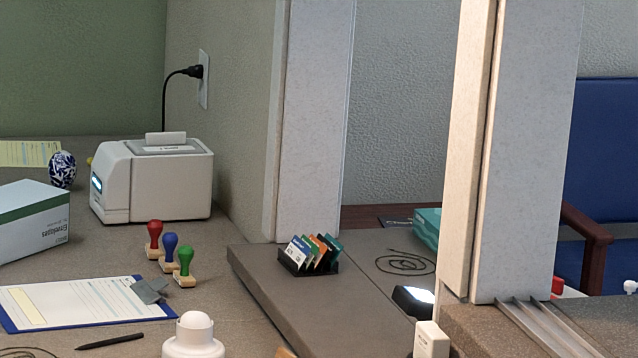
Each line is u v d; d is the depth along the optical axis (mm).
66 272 3350
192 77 4031
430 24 4490
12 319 3088
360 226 4320
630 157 4651
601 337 2404
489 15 2386
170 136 3684
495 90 2397
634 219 4688
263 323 3169
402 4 4449
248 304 3256
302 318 3044
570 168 4597
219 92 3804
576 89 4570
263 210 3452
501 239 2469
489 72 2412
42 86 4218
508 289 2498
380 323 3047
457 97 2493
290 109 3339
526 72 2401
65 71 4224
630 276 4388
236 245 3391
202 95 3926
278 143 3368
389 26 4456
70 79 4234
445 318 2464
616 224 4854
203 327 2940
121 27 4235
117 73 4267
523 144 2434
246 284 3270
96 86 4260
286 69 3323
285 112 3338
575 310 2498
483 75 2411
